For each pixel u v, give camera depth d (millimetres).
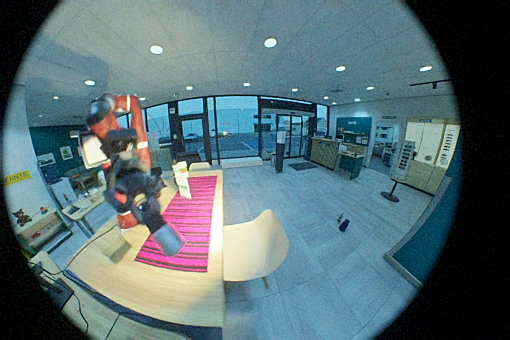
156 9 343
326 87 2095
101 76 811
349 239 692
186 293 157
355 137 2794
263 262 439
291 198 1866
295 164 3686
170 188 817
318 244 829
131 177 162
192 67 1584
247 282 610
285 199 1869
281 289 487
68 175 1443
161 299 119
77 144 1976
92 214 1014
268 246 518
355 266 381
